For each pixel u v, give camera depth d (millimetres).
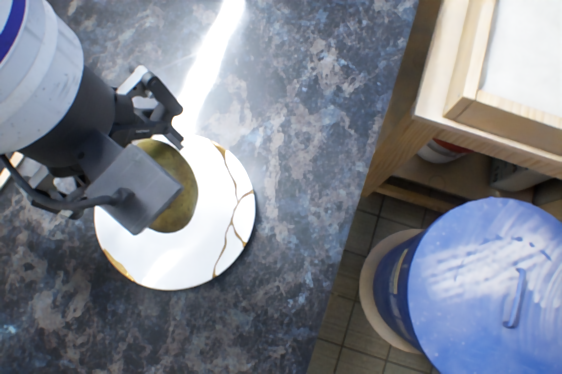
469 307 778
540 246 806
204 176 554
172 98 338
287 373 506
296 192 558
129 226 244
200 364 507
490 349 760
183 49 607
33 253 537
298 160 569
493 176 1269
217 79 596
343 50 608
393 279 985
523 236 812
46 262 534
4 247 538
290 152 571
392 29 617
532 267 795
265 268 535
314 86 594
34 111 208
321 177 563
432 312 783
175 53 605
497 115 662
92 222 547
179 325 518
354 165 568
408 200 1335
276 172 564
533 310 775
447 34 770
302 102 589
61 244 540
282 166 567
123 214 244
